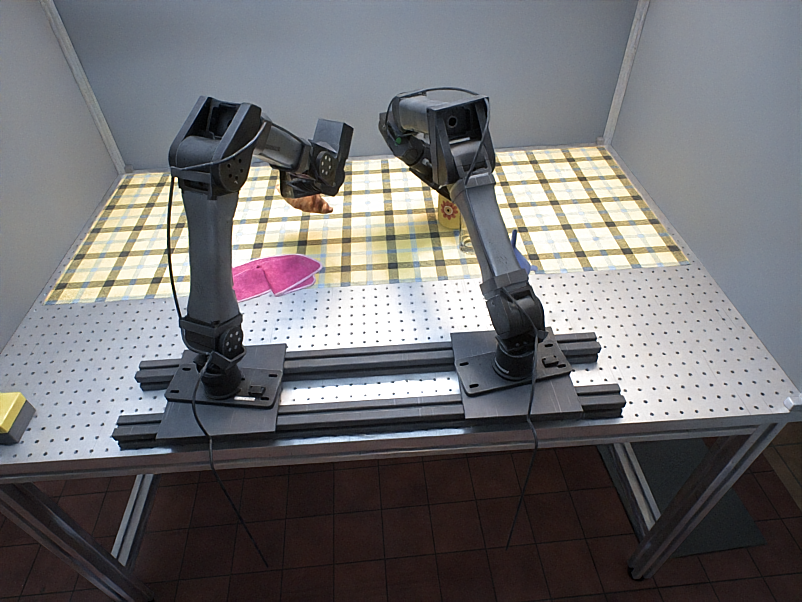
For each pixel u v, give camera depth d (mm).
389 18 1281
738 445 952
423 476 1691
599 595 1419
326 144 940
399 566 1493
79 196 1308
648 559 1330
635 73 1357
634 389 894
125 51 1302
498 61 1366
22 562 1541
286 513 1619
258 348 933
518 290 787
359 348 932
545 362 861
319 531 1574
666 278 1096
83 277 1172
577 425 846
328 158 912
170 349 1003
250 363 908
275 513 1620
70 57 1291
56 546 1096
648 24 1279
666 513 1226
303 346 995
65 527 1095
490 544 1528
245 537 1570
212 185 675
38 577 1509
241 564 1513
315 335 1015
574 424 848
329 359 916
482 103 814
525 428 846
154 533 1589
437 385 916
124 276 1169
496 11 1282
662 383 901
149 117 1421
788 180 871
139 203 1391
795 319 875
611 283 1091
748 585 1423
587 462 1705
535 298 789
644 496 1395
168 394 853
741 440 943
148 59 1318
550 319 1022
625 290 1074
